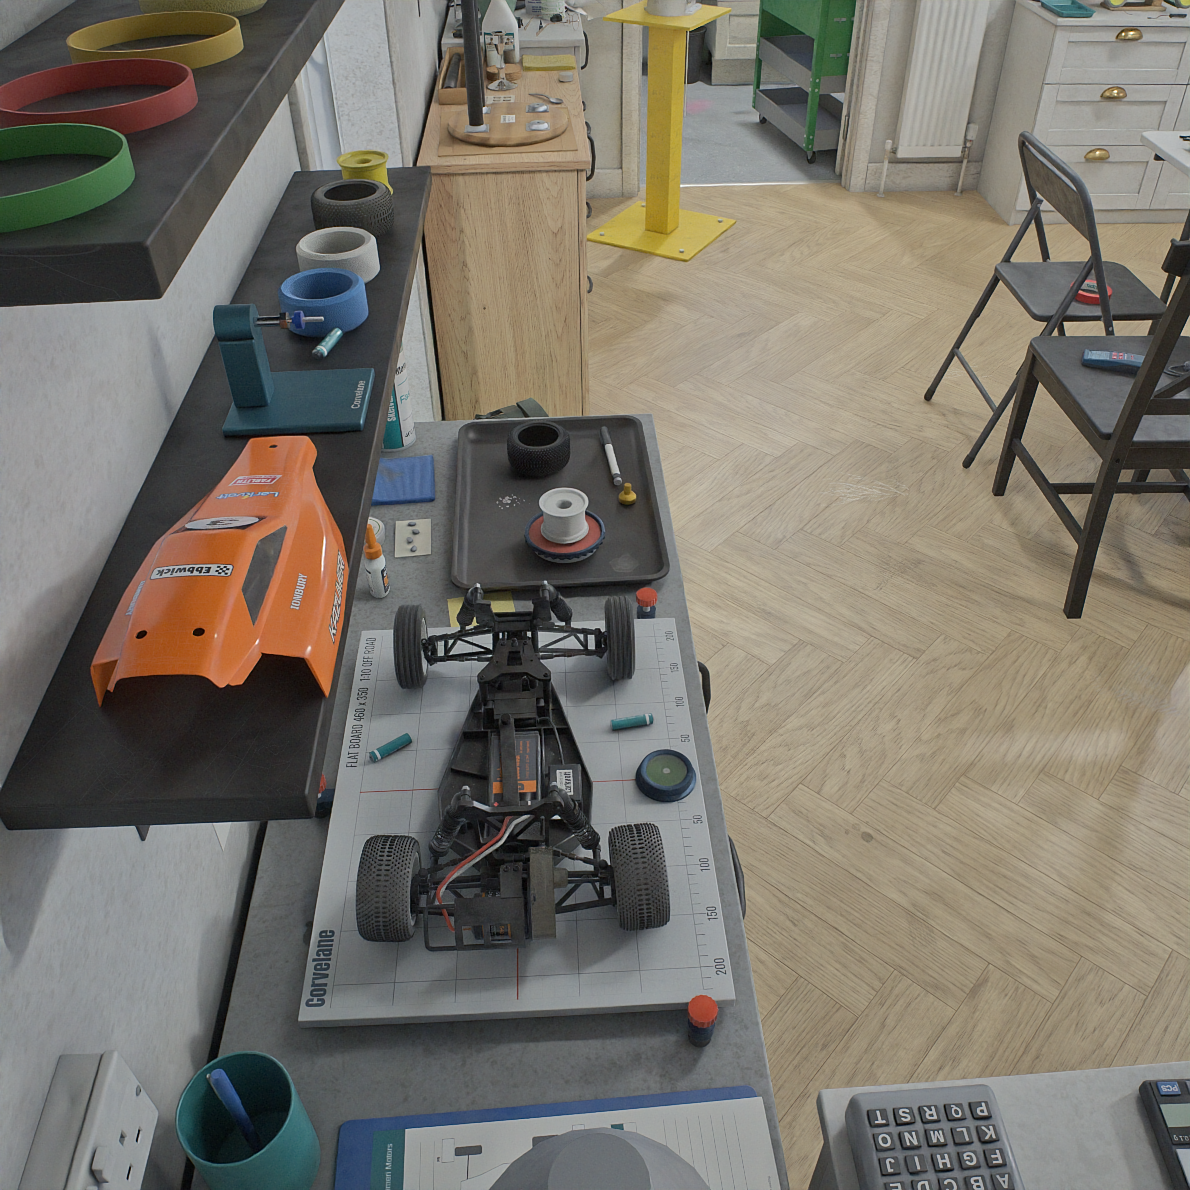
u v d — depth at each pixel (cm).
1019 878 190.6
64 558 64.9
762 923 184.5
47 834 61.1
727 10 369.9
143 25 58.8
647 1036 84.6
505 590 126.0
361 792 100.5
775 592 251.9
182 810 56.0
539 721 103.8
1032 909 185.7
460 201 248.9
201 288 92.9
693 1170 49.2
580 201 250.5
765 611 246.8
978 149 443.4
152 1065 74.5
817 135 467.7
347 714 111.8
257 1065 74.7
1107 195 414.5
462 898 81.7
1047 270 284.4
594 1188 40.3
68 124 42.8
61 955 62.0
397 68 219.3
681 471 290.9
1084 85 386.4
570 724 106.9
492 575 128.8
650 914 84.6
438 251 256.6
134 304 77.5
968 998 173.1
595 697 109.7
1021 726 218.6
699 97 561.0
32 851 59.3
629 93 421.1
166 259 38.0
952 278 384.8
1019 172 410.8
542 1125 79.0
